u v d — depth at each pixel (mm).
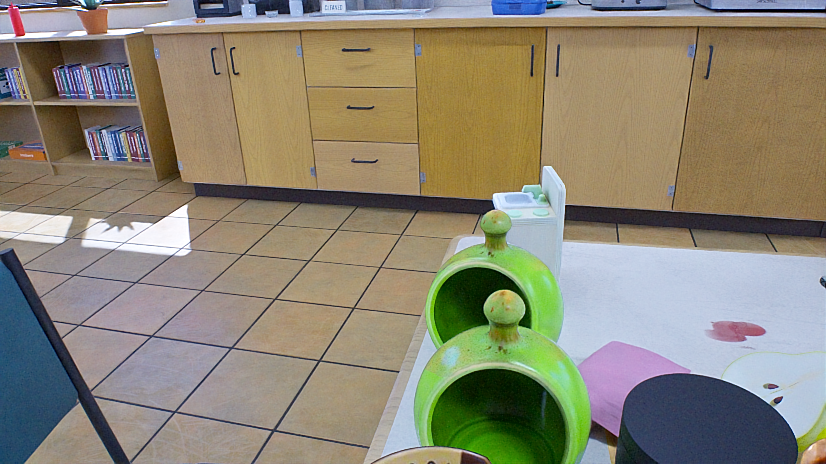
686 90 2267
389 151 2706
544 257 698
